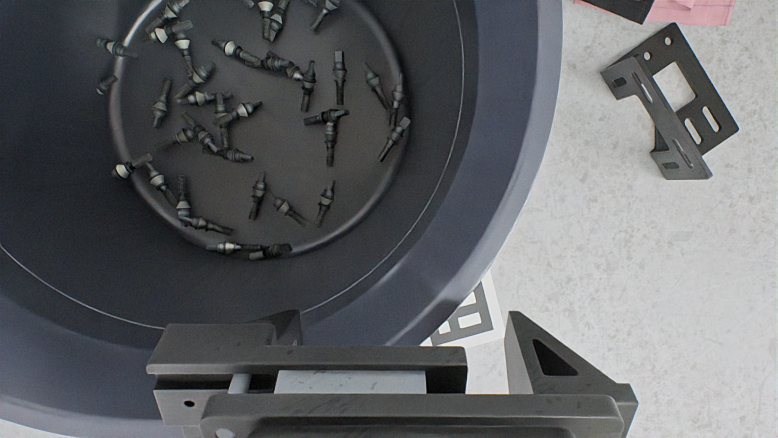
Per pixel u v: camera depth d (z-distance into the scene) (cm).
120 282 31.4
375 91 41.8
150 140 42.4
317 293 30.6
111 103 41.8
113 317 27.5
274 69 40.6
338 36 42.5
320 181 43.4
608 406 13.8
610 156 44.8
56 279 28.1
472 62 25.9
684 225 45.6
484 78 24.5
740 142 45.3
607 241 45.4
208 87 42.3
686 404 47.1
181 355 15.1
